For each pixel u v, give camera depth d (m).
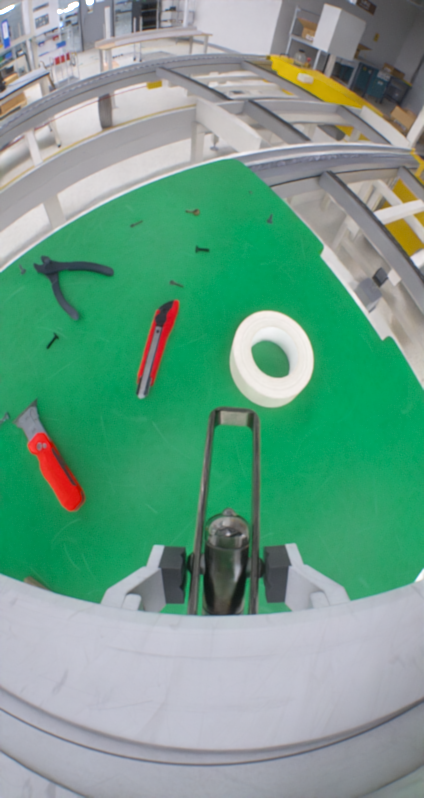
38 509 0.345
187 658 0.053
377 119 0.976
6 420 0.368
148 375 0.415
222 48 3.182
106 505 0.365
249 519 0.389
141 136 0.700
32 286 0.435
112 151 0.684
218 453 0.407
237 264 0.502
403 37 2.311
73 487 0.344
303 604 0.093
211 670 0.050
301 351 0.424
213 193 0.553
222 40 3.020
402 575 0.392
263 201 0.567
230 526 0.107
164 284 0.469
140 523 0.366
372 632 0.055
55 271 0.440
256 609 0.098
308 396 0.451
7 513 0.332
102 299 0.446
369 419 0.457
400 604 0.062
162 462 0.393
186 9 1.327
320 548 0.390
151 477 0.385
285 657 0.053
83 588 0.327
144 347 0.433
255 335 0.425
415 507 0.428
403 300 1.648
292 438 0.429
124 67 0.889
